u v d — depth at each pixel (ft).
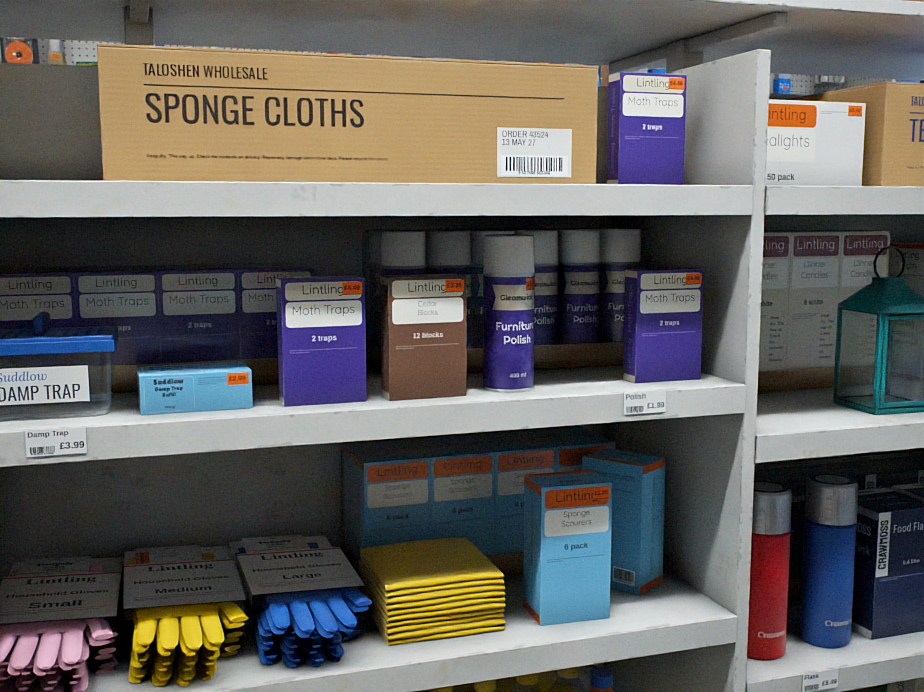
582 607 4.412
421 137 3.978
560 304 4.858
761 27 4.917
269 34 5.415
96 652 3.950
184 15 4.890
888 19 5.034
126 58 3.617
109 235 4.699
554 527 4.326
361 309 3.911
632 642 4.327
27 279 4.019
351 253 5.065
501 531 4.948
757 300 4.307
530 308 4.149
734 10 4.800
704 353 4.643
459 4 4.647
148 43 4.704
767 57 4.169
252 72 3.753
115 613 3.990
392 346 3.943
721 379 4.471
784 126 4.573
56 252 4.638
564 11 4.814
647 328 4.353
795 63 6.517
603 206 4.018
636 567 4.709
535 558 4.397
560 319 4.867
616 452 4.908
